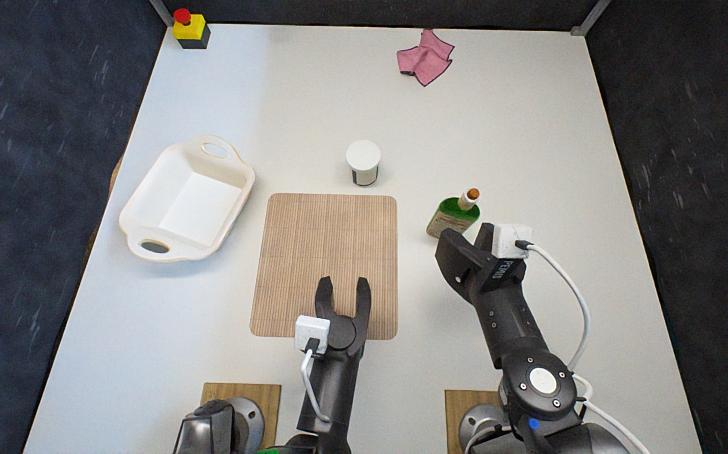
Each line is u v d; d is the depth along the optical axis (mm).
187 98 799
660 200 637
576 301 629
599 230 680
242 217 688
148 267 650
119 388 573
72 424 553
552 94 807
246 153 744
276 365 587
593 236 676
